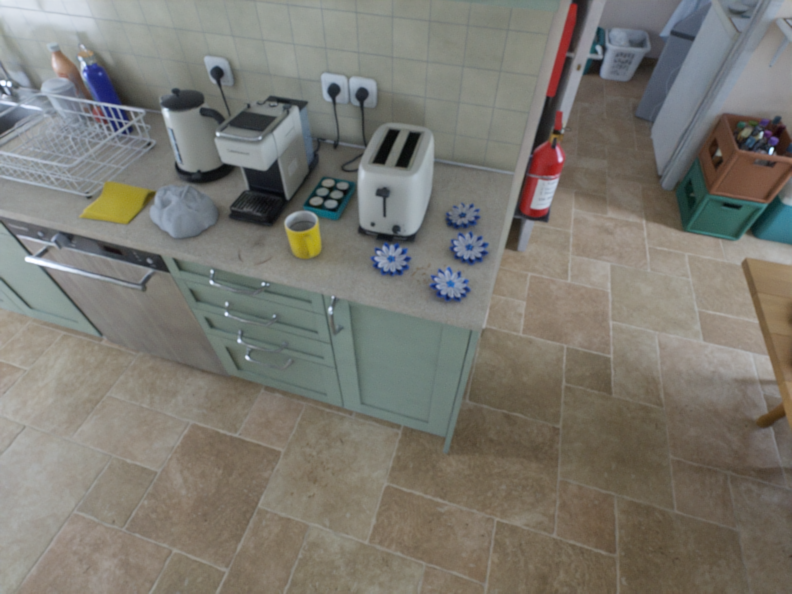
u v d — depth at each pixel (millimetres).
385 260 1091
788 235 2456
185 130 1218
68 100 1468
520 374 1934
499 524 1541
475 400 1850
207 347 1633
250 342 1484
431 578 1435
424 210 1177
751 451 1718
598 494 1609
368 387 1493
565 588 1420
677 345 2040
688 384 1908
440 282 1035
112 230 1181
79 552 1474
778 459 1698
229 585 1418
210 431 1752
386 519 1549
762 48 2163
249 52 1326
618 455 1703
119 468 1655
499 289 2257
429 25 1126
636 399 1860
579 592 1413
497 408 1828
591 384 1904
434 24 1121
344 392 1559
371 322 1196
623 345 2038
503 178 1351
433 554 1480
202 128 1235
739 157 2167
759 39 2130
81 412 1800
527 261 2391
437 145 1373
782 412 1676
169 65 1442
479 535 1518
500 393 1873
